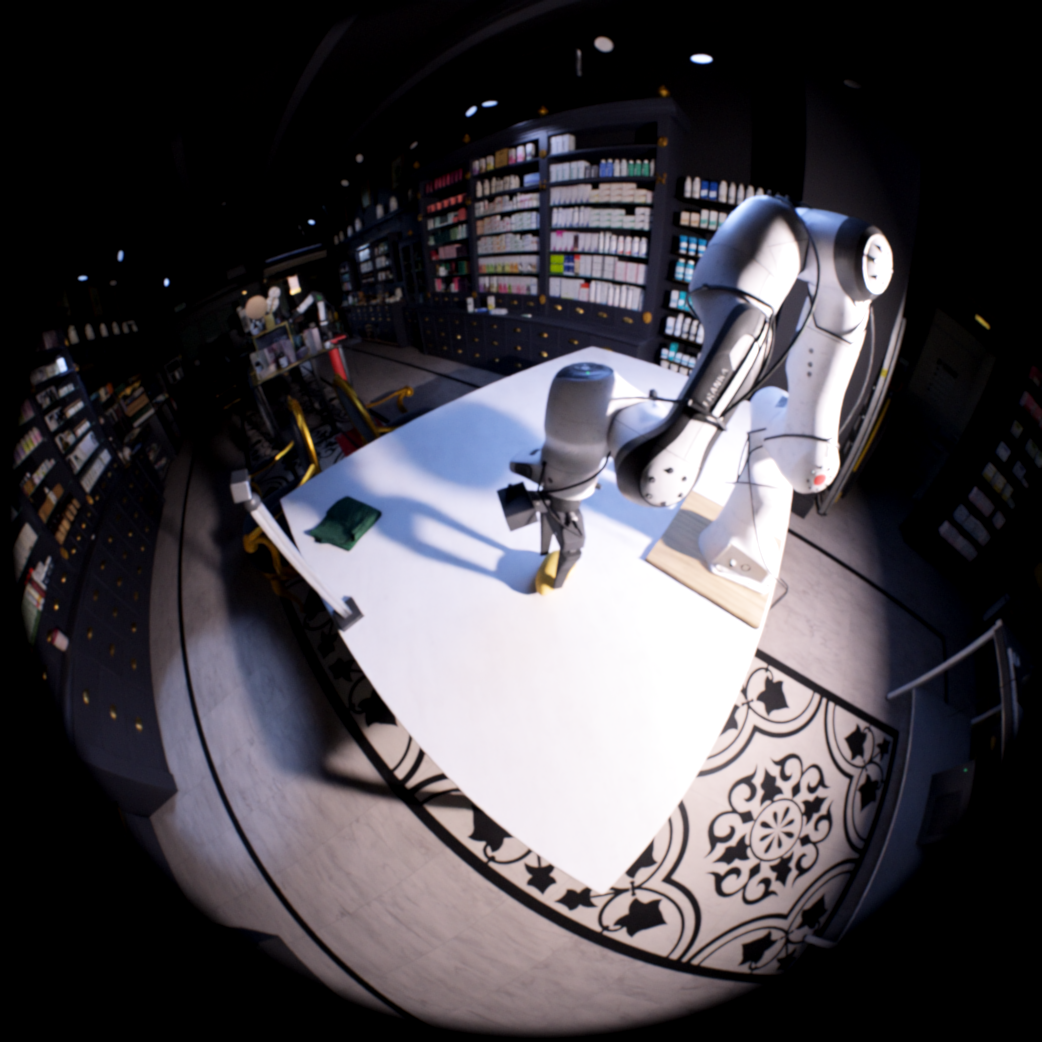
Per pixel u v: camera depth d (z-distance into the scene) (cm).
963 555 99.1
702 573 62.5
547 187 193.2
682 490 31.1
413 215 340.0
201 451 284.6
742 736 96.8
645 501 32.4
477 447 97.8
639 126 119.7
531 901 52.6
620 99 109.8
